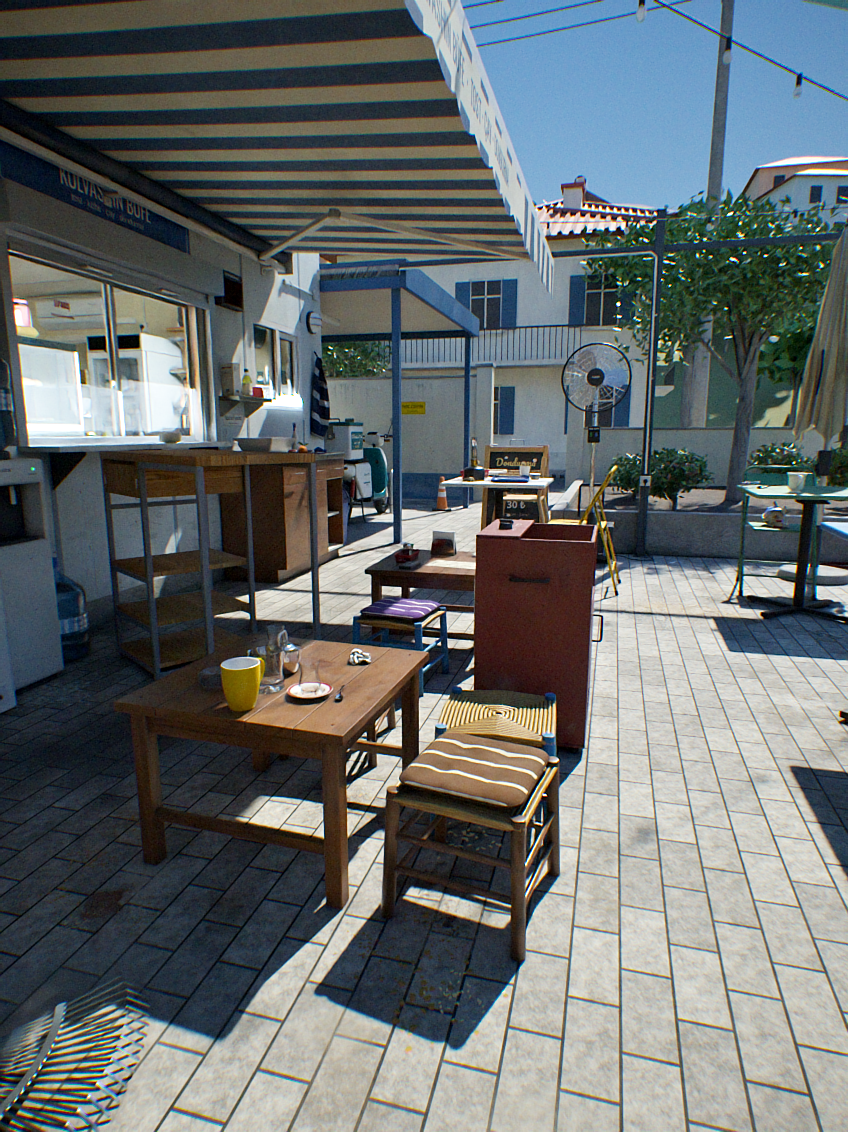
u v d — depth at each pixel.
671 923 1.529
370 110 2.762
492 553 2.264
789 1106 1.114
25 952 1.445
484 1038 1.239
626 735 2.476
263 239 5.145
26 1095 1.133
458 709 1.947
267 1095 1.133
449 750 1.619
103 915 1.555
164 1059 1.198
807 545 4.061
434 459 11.056
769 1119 1.093
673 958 1.427
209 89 2.691
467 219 4.165
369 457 8.770
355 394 11.208
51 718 2.627
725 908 1.577
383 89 2.574
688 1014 1.290
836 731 2.507
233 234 4.780
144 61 2.503
